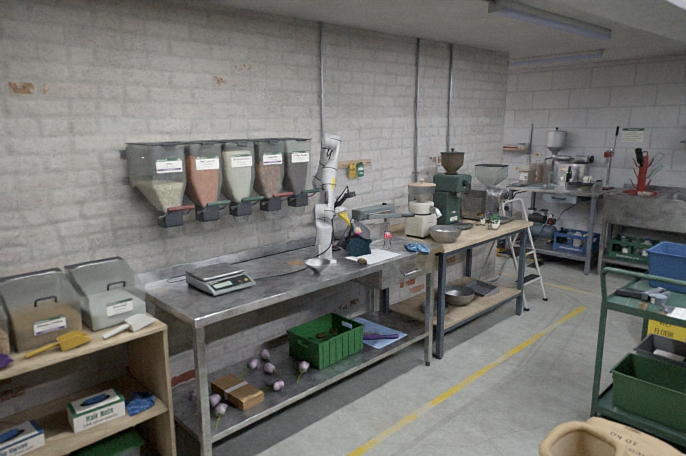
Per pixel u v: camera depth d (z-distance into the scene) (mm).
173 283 2607
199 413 2300
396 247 3298
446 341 3932
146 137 2522
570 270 5739
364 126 3579
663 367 2677
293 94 3107
